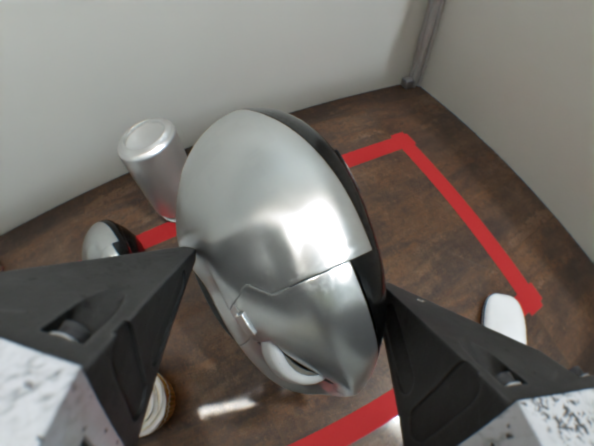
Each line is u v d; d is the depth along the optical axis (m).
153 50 0.288
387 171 0.396
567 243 0.328
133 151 0.253
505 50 0.322
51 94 0.260
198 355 0.273
